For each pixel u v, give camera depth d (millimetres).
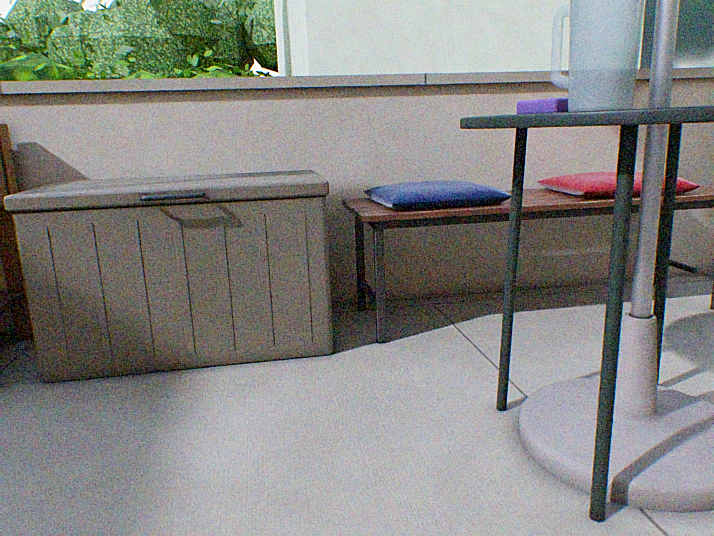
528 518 1047
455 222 1862
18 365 1837
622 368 1221
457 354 1801
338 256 2305
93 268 1638
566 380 1480
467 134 2282
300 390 1591
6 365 1841
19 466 1271
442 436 1331
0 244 1982
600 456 1007
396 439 1325
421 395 1536
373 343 1917
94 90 1995
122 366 1719
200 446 1325
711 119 762
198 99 2079
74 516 1097
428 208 1850
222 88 2066
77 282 1641
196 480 1196
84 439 1374
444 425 1379
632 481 1064
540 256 2460
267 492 1148
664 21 1058
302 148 2183
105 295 1663
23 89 1957
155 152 2095
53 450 1331
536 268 2470
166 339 1724
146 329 1704
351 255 2313
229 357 1771
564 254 2478
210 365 1766
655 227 1147
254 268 1721
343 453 1276
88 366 1702
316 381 1644
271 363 1782
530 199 2012
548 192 2190
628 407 1219
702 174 2505
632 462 1108
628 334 1203
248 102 2111
